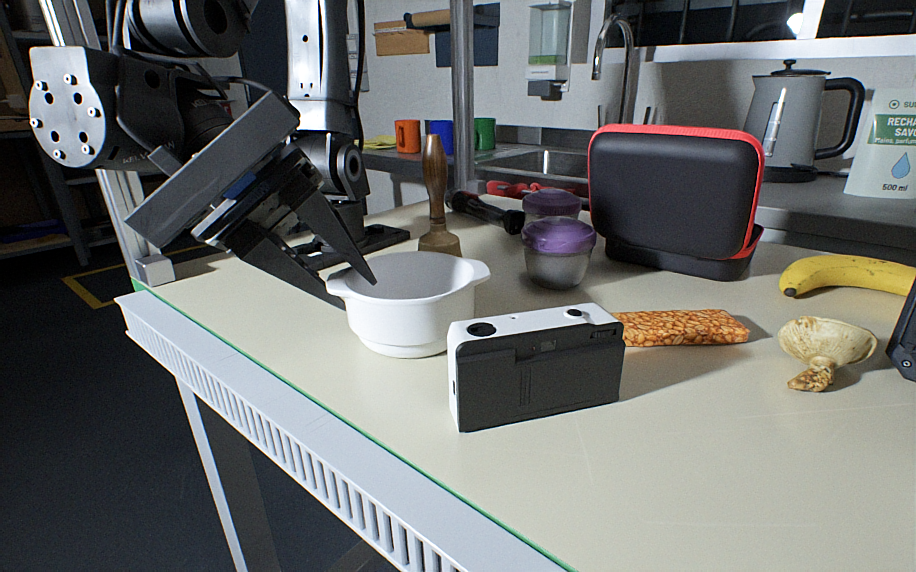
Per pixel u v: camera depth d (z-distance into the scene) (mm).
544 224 491
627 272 558
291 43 528
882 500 255
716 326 405
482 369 288
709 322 412
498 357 288
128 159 314
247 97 2755
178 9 343
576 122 1531
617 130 478
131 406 1762
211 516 1315
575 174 1472
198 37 349
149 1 342
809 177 1016
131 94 306
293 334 425
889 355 359
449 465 280
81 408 1752
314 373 368
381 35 1924
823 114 1132
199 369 394
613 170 492
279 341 414
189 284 530
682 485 265
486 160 1343
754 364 377
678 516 246
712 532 238
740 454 287
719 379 359
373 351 398
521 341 293
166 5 339
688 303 480
